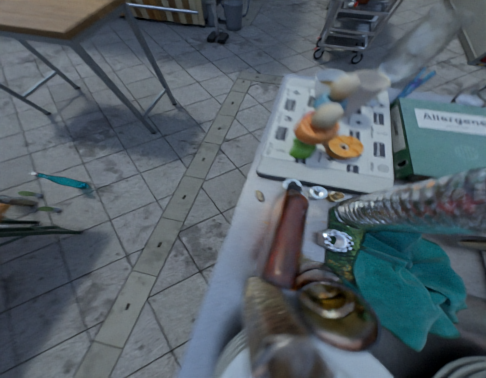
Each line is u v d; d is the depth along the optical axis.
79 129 1.427
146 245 1.042
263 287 0.207
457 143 0.324
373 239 0.264
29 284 0.947
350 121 0.364
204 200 1.171
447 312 0.225
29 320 0.879
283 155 0.324
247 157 1.328
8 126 1.431
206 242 1.055
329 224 0.285
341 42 2.057
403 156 0.324
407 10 2.447
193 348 0.218
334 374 0.108
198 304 0.918
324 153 0.328
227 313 0.234
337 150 0.305
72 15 0.685
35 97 1.584
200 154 1.334
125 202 1.158
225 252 0.268
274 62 1.866
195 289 0.947
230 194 1.194
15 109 1.522
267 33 2.132
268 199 0.307
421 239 0.276
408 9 2.459
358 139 0.343
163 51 1.928
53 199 1.161
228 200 1.175
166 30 2.124
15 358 0.818
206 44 2.000
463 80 1.774
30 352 0.827
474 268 0.262
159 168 1.275
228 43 2.016
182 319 0.889
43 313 0.892
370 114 0.374
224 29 2.153
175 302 0.921
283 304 0.162
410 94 0.433
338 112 0.212
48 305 0.907
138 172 1.259
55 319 0.882
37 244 1.037
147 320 0.886
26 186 1.199
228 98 1.612
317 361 0.109
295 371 0.100
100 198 1.178
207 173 1.267
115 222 1.100
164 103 1.571
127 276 0.971
